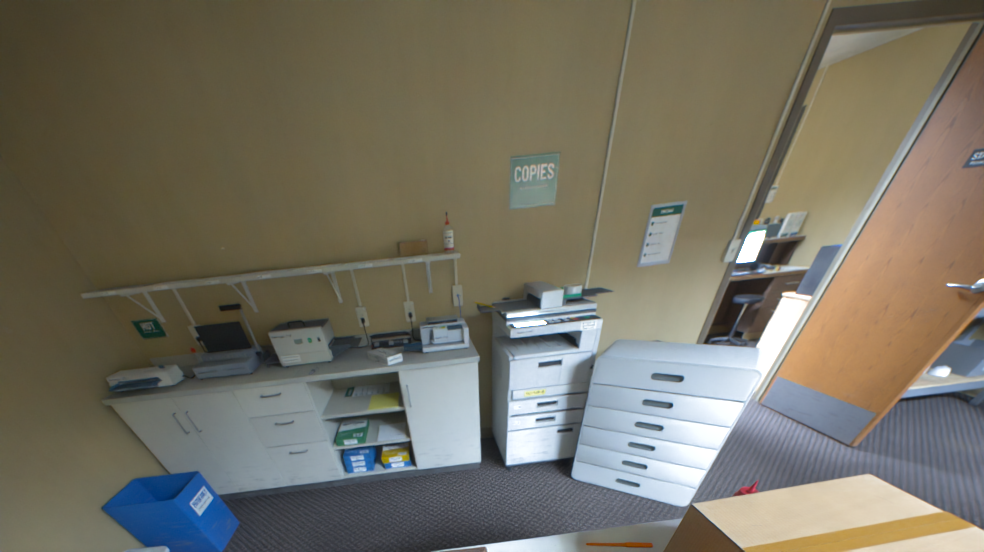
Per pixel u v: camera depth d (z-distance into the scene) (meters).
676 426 1.867
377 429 2.556
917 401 2.953
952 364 2.748
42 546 1.592
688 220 2.119
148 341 2.253
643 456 2.078
